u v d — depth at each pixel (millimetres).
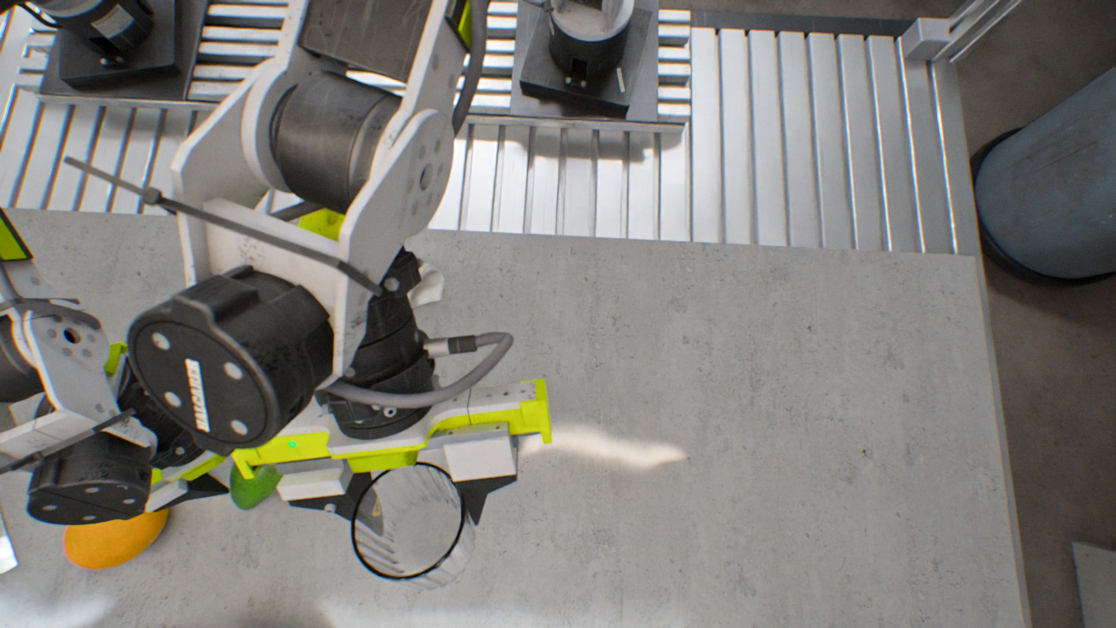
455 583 537
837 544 545
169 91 610
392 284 222
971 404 577
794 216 626
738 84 665
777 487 558
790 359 588
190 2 636
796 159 642
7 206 628
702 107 658
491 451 274
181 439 406
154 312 160
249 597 534
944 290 605
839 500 555
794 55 674
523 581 537
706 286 606
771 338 593
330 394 235
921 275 609
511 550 544
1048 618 1324
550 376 583
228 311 161
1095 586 1298
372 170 181
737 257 614
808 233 621
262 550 543
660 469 562
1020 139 1314
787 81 666
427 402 224
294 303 182
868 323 597
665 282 607
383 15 185
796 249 616
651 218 625
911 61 673
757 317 598
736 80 666
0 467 319
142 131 650
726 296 604
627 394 579
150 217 624
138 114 655
